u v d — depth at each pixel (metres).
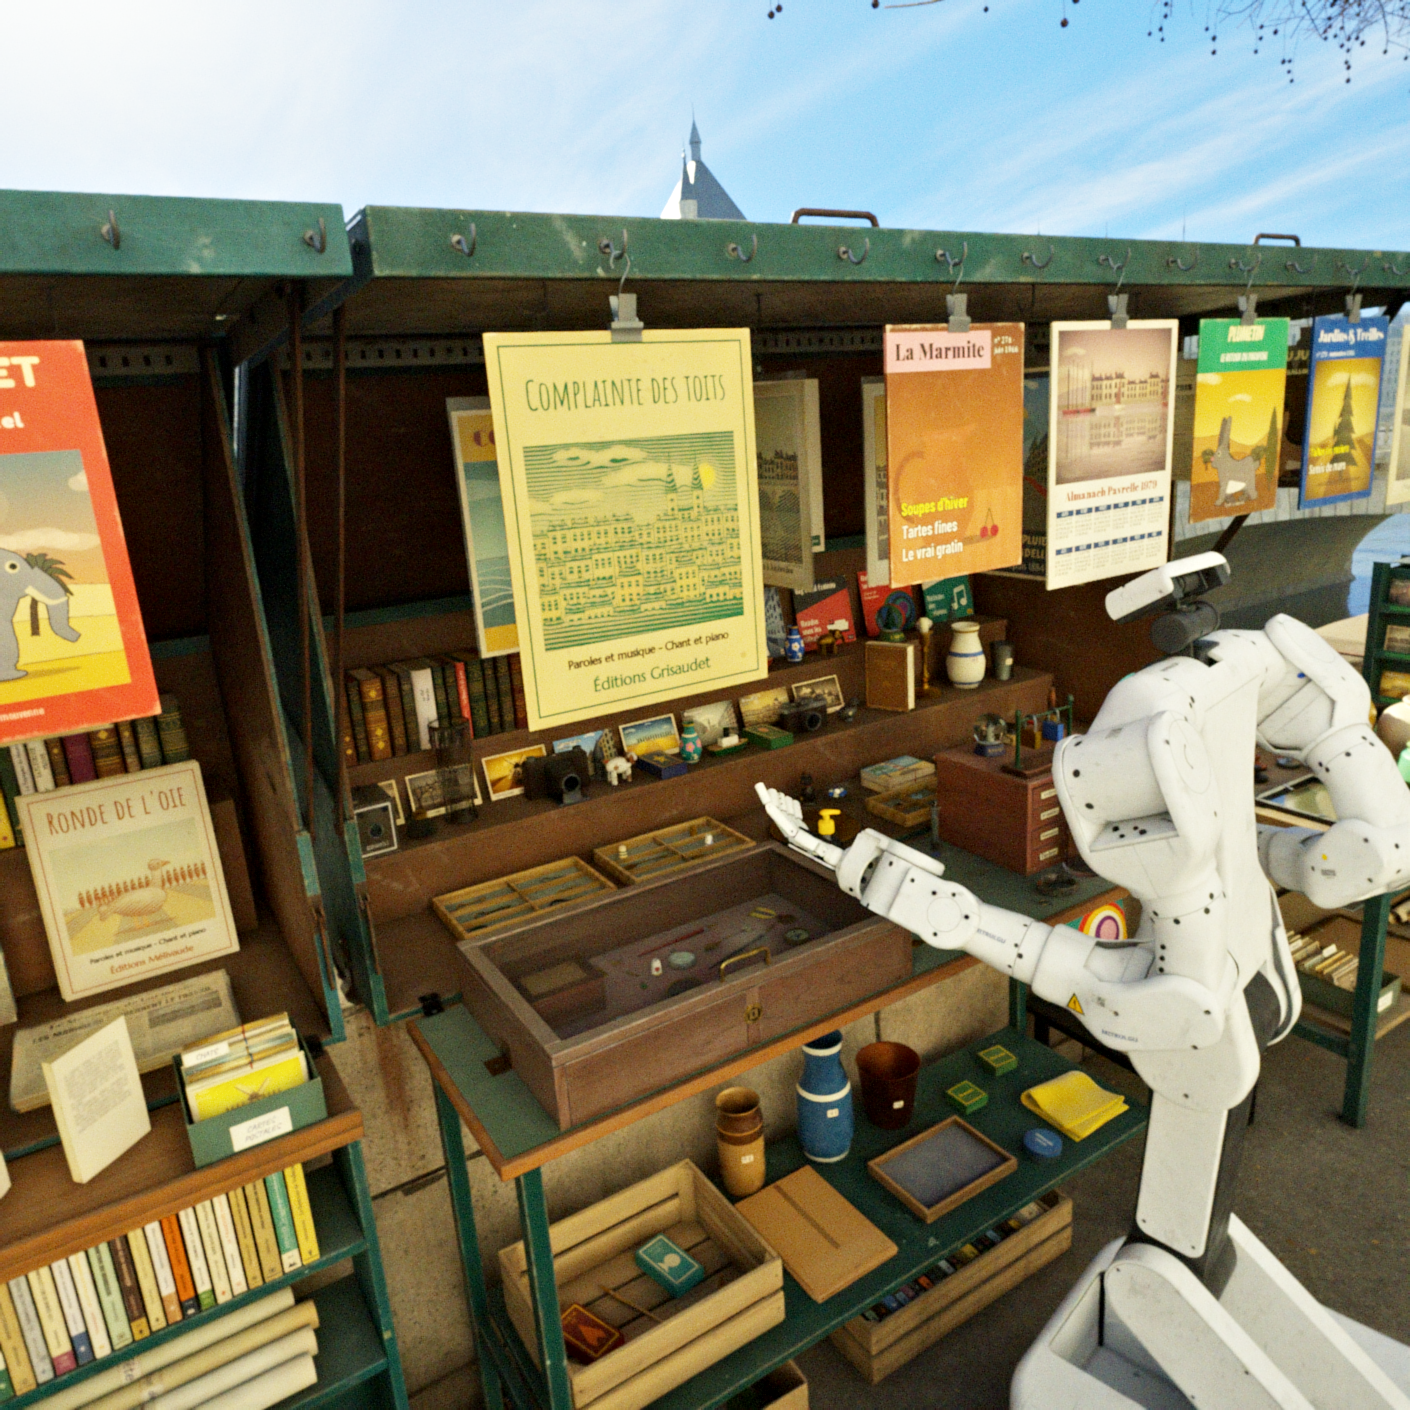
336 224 0.816
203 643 1.981
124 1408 1.455
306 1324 1.579
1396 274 1.626
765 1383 1.968
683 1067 1.450
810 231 1.054
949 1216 1.944
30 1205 1.290
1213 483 1.455
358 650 2.141
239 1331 1.574
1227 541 2.400
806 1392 1.814
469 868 2.015
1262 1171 2.424
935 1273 2.062
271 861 1.828
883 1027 2.423
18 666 0.733
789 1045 1.532
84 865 1.747
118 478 1.532
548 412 0.911
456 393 1.652
